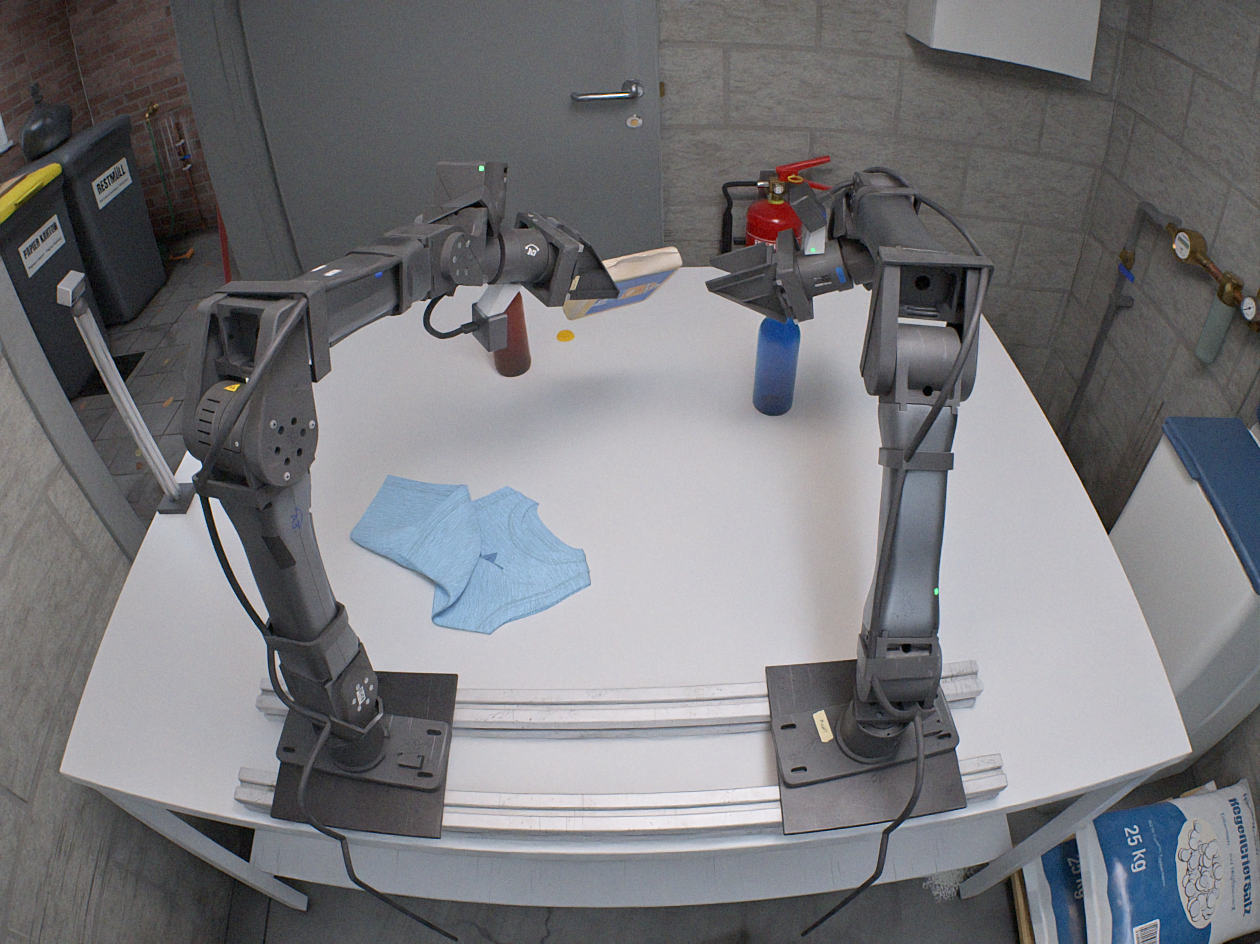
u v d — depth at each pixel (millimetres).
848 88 1587
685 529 931
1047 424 1044
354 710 588
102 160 2509
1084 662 741
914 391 559
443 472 1021
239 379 479
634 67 1442
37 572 825
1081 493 936
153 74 2983
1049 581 832
